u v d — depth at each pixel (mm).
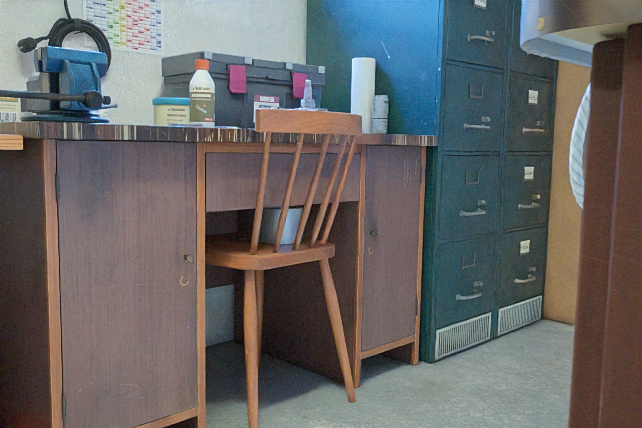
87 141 1229
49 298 1204
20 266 1301
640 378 214
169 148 1359
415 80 2060
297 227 1731
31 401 1306
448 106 2030
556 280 2615
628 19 194
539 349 2270
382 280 1920
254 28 2260
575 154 430
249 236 1848
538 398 1827
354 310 1856
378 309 1919
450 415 1701
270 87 1991
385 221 1904
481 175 2210
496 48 2203
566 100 2536
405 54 2083
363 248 1842
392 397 1815
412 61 2064
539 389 1895
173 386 1422
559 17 213
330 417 1675
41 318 1236
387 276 1935
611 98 227
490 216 2279
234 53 2208
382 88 2161
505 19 2228
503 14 2215
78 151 1219
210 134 1393
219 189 1462
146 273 1347
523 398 1825
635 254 212
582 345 241
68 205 1215
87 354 1270
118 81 1915
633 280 213
